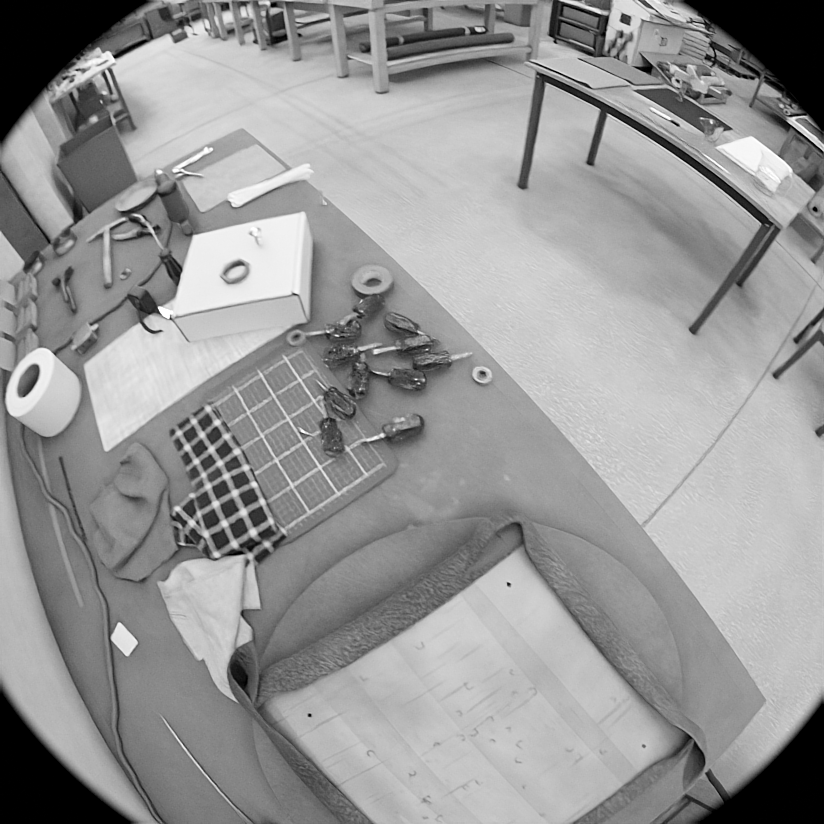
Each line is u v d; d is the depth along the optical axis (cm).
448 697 42.0
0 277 86.3
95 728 44.2
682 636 52.0
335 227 87.2
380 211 204.1
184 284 71.0
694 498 140.4
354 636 44.8
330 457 65.3
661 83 145.9
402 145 233.4
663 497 141.3
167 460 65.6
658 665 47.2
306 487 63.4
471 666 43.5
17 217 157.8
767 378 162.1
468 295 179.3
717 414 154.7
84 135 188.0
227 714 48.7
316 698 41.9
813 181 221.5
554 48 352.0
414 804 35.7
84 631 52.2
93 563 57.1
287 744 37.9
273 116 263.9
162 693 49.2
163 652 52.2
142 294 74.3
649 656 48.0
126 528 57.9
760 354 167.9
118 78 427.7
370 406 69.1
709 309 155.3
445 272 185.0
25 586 51.4
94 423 68.7
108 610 54.3
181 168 104.6
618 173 225.3
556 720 40.0
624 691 40.9
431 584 47.4
